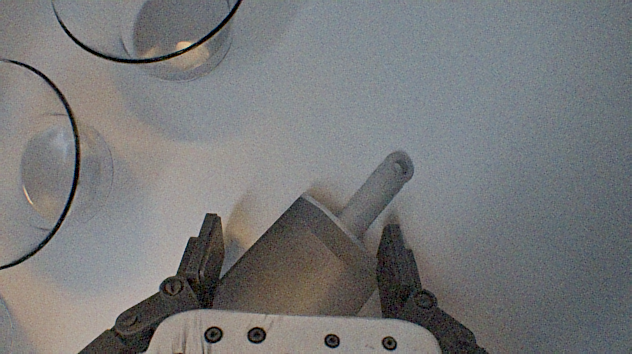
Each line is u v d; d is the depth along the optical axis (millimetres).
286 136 225
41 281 203
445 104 239
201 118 220
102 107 213
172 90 218
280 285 207
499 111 244
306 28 230
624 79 262
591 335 246
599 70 258
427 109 237
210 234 168
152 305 142
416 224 232
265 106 225
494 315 236
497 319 236
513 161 243
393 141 233
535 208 244
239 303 195
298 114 227
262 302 201
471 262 236
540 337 240
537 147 246
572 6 258
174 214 215
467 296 234
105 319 206
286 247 211
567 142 250
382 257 182
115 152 212
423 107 237
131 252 211
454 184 237
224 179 220
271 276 207
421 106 237
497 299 237
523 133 245
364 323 121
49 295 203
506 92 245
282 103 226
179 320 117
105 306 207
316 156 227
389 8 238
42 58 209
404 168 228
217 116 221
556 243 245
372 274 204
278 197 223
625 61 263
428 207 234
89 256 207
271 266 206
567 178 248
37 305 201
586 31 259
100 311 206
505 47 247
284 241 209
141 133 215
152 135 216
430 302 147
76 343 203
